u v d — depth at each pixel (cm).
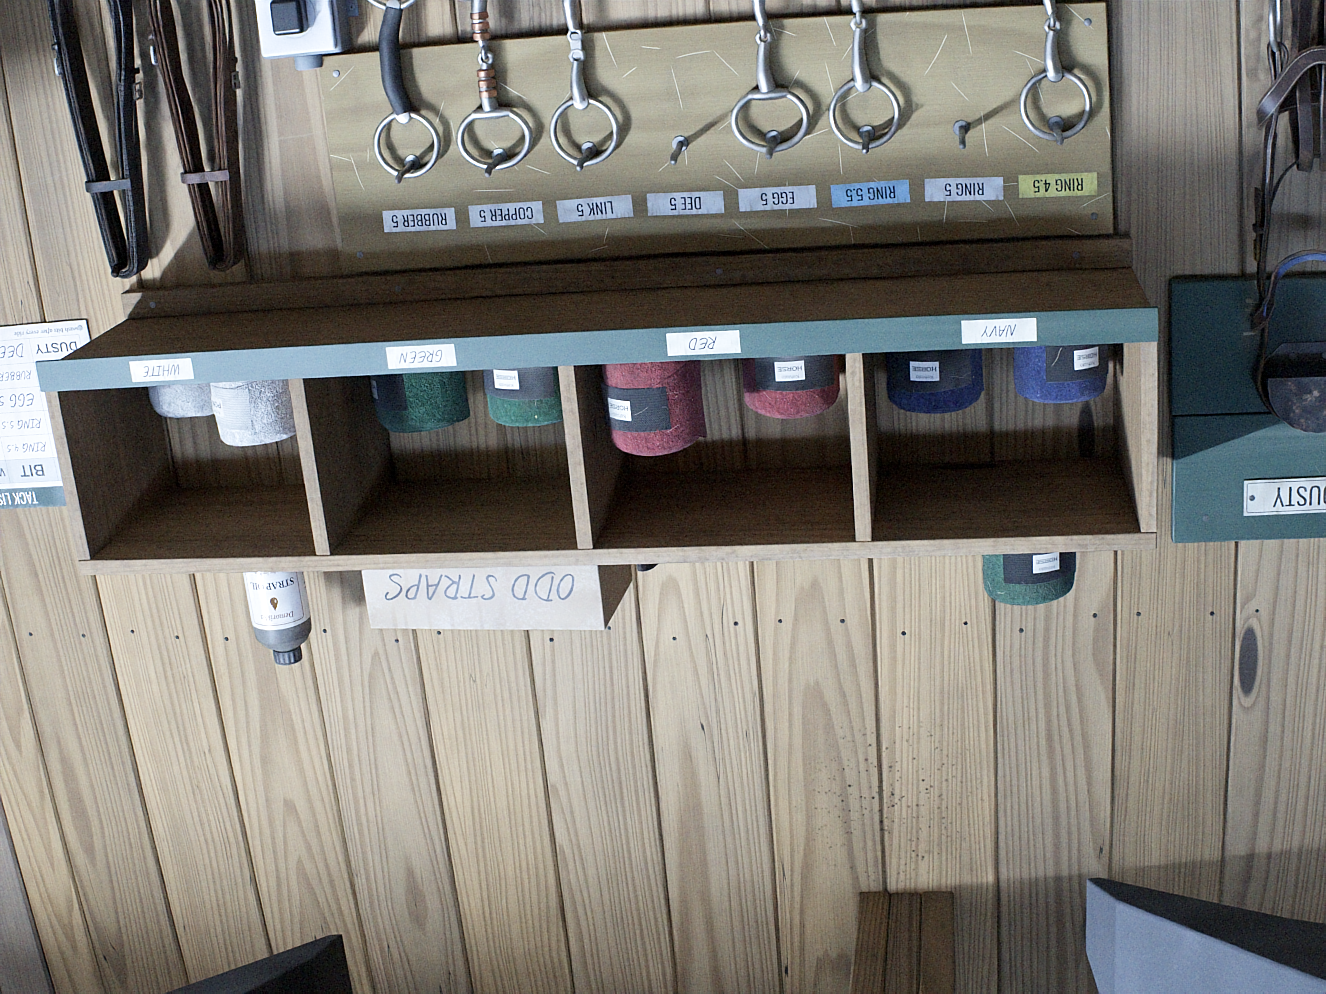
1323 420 178.9
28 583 217.9
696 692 209.1
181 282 201.2
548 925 223.4
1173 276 184.5
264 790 222.9
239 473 208.2
